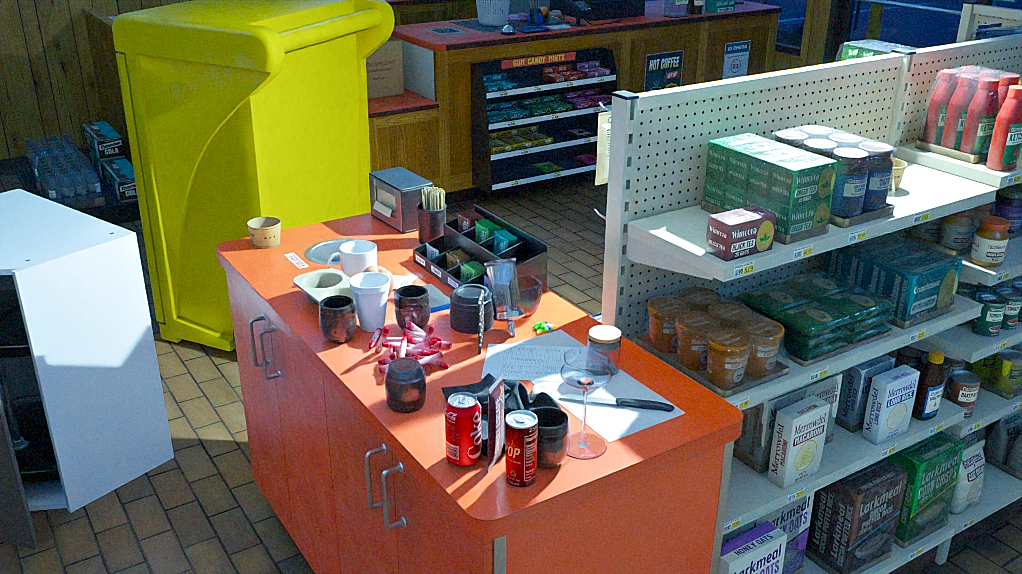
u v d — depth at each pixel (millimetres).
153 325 4044
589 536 1695
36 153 5216
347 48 3818
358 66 3902
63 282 2689
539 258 2252
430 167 5208
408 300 2060
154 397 3043
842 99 2364
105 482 2975
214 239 3622
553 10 5930
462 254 2392
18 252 2693
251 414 2717
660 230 2044
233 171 3454
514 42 5186
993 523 2841
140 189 3633
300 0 3717
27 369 3370
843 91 2355
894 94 2470
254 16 3368
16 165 5909
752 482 2227
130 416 2987
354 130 3981
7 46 5657
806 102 2295
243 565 2693
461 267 2328
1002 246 2399
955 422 2518
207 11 3440
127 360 2926
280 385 2387
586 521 1676
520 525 1556
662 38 5775
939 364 2415
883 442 2380
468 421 1601
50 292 2665
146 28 3321
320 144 3773
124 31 3367
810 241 1990
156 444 3097
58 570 2671
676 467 1762
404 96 5179
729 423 1778
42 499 2932
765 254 1925
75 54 5871
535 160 5567
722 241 1885
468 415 1598
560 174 5448
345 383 1904
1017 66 2733
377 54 5059
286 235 2632
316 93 3682
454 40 5056
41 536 2802
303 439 2321
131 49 3385
